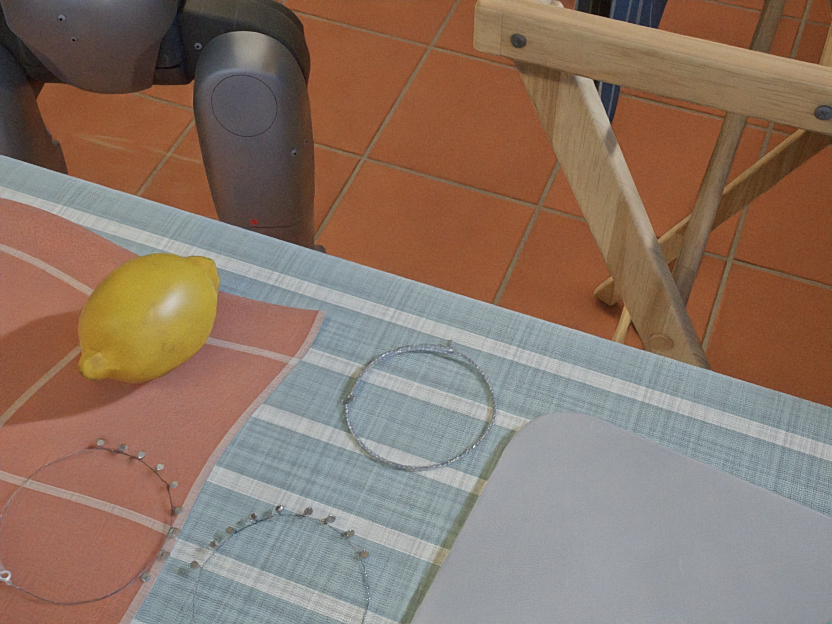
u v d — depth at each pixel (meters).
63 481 0.444
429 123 1.850
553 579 0.413
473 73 1.927
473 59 1.950
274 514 0.431
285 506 0.437
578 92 0.583
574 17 0.535
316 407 0.465
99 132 1.840
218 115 0.898
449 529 0.430
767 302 1.612
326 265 0.513
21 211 0.534
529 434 0.451
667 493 0.435
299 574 0.419
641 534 0.424
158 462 0.448
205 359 0.480
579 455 0.445
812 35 1.979
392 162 1.794
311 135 0.949
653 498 0.433
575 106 0.591
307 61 0.937
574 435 0.451
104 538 0.428
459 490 0.440
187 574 0.420
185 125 1.850
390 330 0.490
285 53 0.895
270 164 0.924
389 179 1.771
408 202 1.739
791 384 1.524
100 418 0.462
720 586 0.411
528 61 0.556
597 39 0.530
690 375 0.474
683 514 0.429
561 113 0.598
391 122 1.853
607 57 0.535
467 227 1.706
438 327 0.490
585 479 0.439
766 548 0.421
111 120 1.858
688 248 0.755
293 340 0.485
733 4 2.037
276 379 0.472
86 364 0.438
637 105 1.873
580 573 0.414
